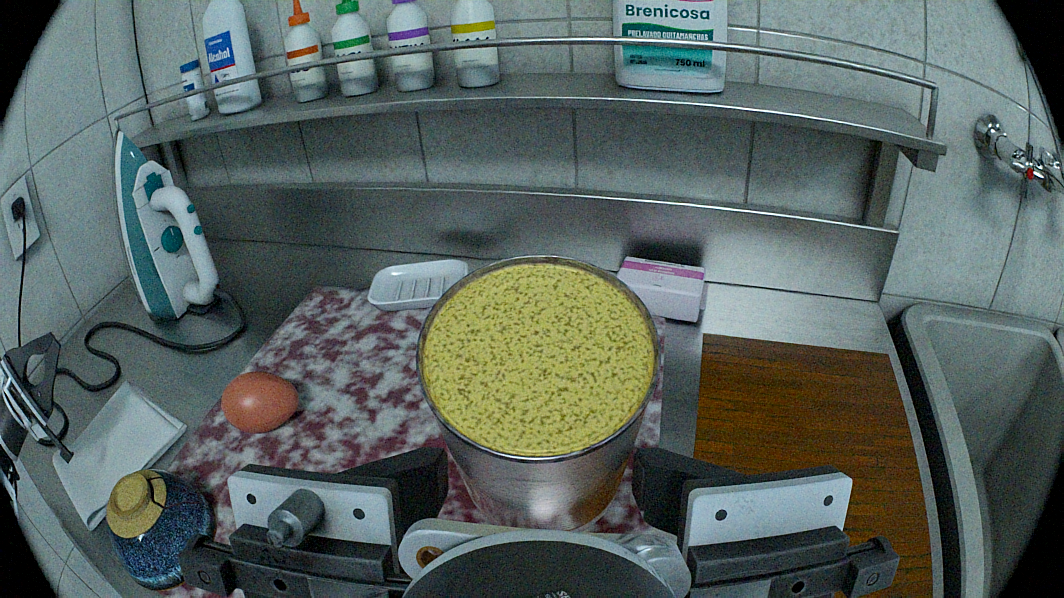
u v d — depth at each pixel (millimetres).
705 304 538
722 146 528
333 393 492
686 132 533
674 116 527
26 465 375
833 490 104
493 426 144
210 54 544
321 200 711
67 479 356
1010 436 511
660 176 572
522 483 153
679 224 575
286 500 100
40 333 560
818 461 373
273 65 624
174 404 485
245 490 107
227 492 389
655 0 384
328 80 618
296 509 97
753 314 547
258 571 98
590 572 70
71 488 348
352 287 655
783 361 477
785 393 442
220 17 511
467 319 169
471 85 490
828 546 97
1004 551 399
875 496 333
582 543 79
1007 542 403
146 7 606
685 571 83
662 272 559
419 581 79
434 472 163
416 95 493
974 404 546
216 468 412
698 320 547
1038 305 454
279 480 109
